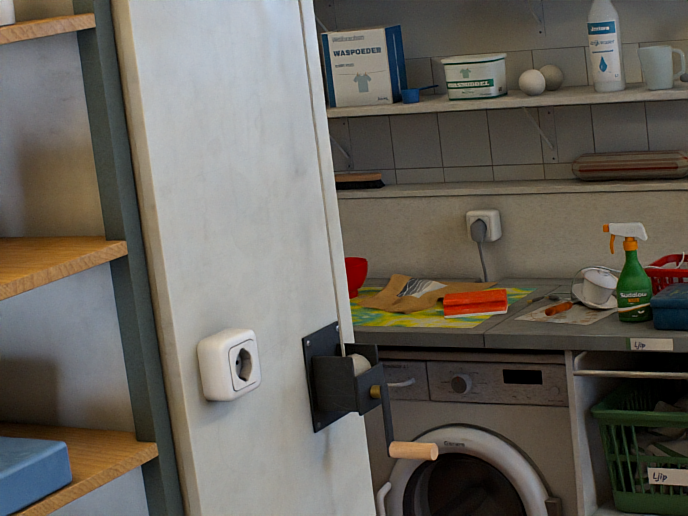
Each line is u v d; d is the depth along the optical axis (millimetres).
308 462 2279
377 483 4024
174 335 2018
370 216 4398
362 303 4114
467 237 4258
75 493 1890
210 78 2084
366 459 2417
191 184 2048
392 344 3819
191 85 2049
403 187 4374
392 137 4434
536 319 3741
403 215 4344
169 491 2045
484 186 4222
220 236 2102
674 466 3705
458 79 4078
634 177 4015
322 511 2310
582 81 4108
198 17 2061
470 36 4243
